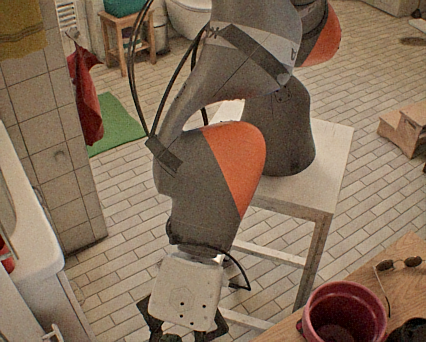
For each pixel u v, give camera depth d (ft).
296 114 3.573
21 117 4.777
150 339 2.217
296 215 3.731
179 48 11.318
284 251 6.688
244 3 1.856
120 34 9.484
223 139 2.046
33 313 3.336
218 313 2.167
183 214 2.084
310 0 2.406
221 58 1.918
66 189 5.817
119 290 6.137
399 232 6.959
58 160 5.342
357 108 9.470
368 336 2.412
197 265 2.102
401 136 8.257
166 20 10.621
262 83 1.955
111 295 6.071
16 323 2.076
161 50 10.938
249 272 6.408
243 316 5.390
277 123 3.591
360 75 10.523
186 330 5.718
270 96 3.469
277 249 6.715
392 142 8.643
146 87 9.926
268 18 1.861
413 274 2.996
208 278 2.121
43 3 4.127
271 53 1.900
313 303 2.479
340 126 4.404
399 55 11.457
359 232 6.961
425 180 7.858
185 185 2.048
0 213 4.002
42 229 3.334
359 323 2.537
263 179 3.832
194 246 2.081
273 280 6.311
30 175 5.326
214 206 2.046
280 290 6.189
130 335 5.634
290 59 1.982
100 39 10.531
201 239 2.063
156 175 2.082
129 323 5.763
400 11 13.342
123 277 6.298
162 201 7.397
